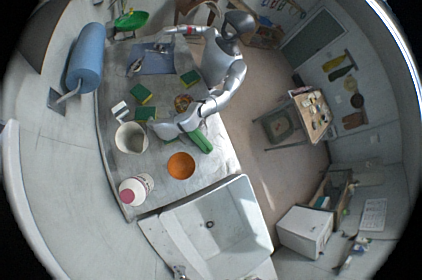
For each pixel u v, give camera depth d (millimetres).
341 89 1813
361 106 1391
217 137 622
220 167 590
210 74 629
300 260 900
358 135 1634
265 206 1584
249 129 1796
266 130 1830
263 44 2546
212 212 803
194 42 1902
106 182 334
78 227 109
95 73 210
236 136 1695
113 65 518
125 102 509
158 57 622
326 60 1885
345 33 1097
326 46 1704
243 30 363
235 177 612
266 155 1792
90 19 259
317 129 1150
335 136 2093
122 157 453
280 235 1433
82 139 263
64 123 181
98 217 199
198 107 370
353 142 1793
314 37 1887
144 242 355
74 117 235
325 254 702
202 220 765
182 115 357
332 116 2162
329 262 524
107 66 504
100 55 229
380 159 945
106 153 382
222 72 565
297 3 1355
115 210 304
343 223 943
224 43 480
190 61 685
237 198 806
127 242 253
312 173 2141
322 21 1439
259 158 1736
